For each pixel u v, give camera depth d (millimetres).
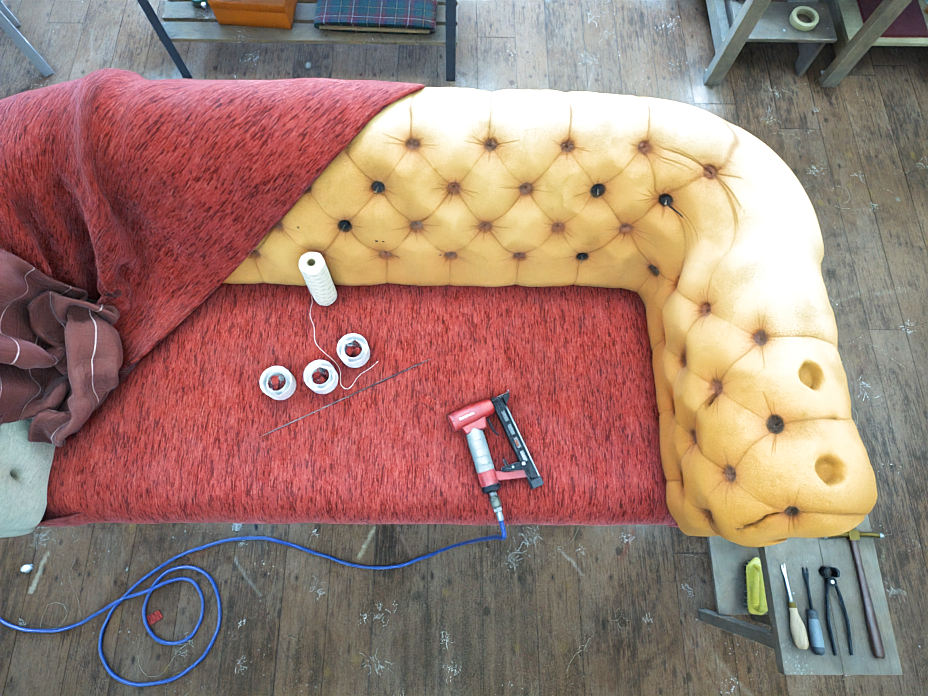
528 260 1325
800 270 1018
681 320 1132
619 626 1862
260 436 1276
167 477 1252
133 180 1148
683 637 1856
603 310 1391
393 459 1269
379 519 1279
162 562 1907
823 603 1381
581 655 1835
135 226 1242
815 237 1051
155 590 1879
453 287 1408
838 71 2492
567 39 2655
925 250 2324
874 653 1337
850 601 1383
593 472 1267
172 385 1310
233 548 1924
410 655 1828
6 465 1137
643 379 1330
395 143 1126
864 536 1421
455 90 1153
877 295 2257
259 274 1367
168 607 1864
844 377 987
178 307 1340
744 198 1082
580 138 1129
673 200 1174
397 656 1827
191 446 1270
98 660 1812
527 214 1210
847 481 899
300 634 1843
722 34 2443
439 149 1125
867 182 2425
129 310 1321
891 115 2540
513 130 1120
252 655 1822
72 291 1241
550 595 1890
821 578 1399
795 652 1346
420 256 1296
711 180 1124
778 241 1032
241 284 1403
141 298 1342
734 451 987
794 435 937
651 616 1874
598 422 1298
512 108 1122
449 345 1351
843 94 2574
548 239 1268
